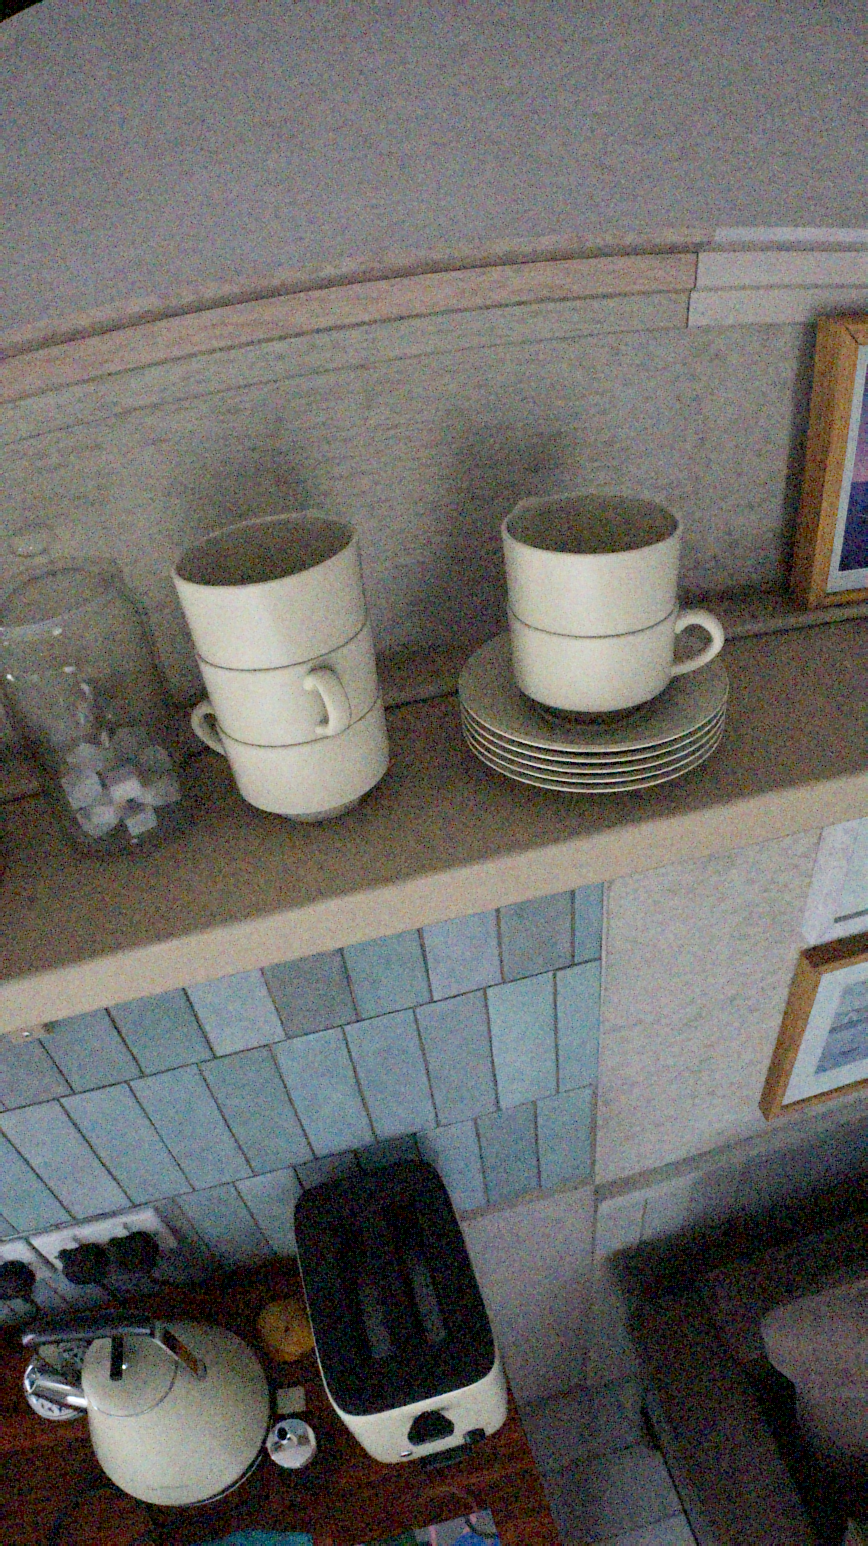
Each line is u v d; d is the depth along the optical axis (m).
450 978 0.818
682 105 0.230
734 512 0.586
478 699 0.474
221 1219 0.989
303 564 0.442
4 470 0.443
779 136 0.264
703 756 0.461
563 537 0.461
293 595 0.375
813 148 0.279
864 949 0.944
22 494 0.455
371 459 0.502
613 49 0.184
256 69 0.168
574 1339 1.580
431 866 0.446
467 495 0.533
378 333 0.446
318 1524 0.871
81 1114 0.808
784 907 0.892
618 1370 1.750
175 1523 0.864
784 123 0.250
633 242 0.417
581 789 0.447
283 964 0.751
